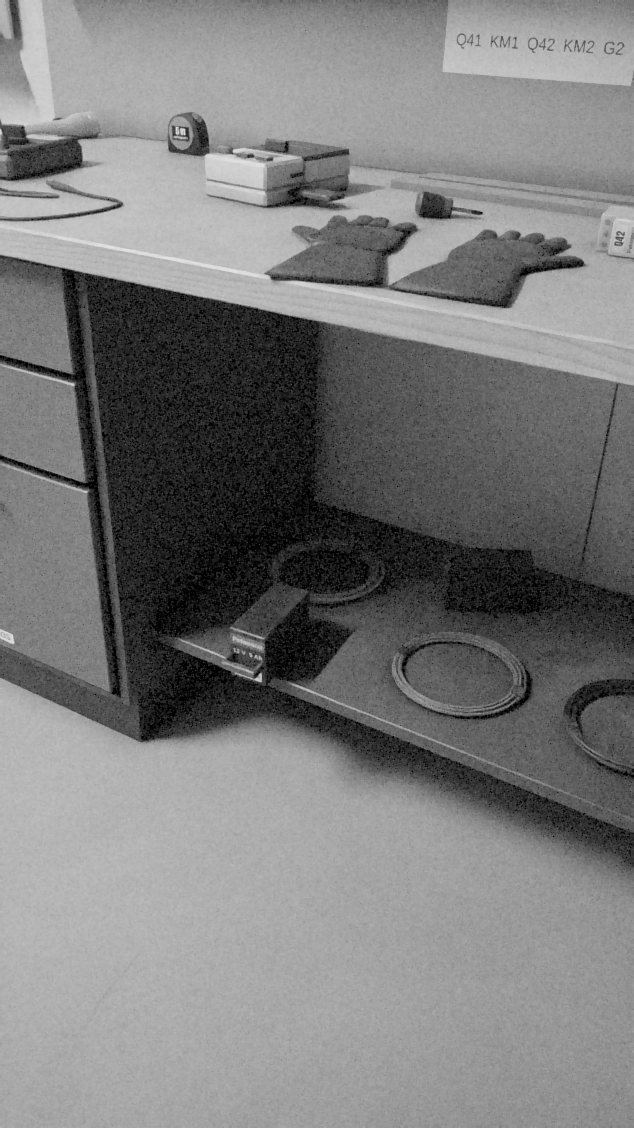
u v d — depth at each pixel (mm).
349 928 1394
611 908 1437
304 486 1981
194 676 1809
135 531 1515
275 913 1413
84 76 1871
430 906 1431
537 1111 1179
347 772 1665
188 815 1571
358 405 1928
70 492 1443
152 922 1394
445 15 1487
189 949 1358
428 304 983
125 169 1581
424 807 1600
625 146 1441
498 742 1412
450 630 1650
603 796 1325
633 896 1457
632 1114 1179
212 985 1311
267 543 1884
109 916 1401
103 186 1456
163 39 1750
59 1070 1206
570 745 1411
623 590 1812
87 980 1313
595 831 1565
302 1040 1247
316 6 1582
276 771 1662
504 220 1329
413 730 1429
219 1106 1173
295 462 1917
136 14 1755
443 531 1961
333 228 1222
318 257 1090
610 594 1760
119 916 1402
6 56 1984
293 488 1941
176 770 1658
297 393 1843
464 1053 1239
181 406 1526
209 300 1511
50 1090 1185
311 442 1952
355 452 1984
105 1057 1222
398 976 1330
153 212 1313
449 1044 1248
